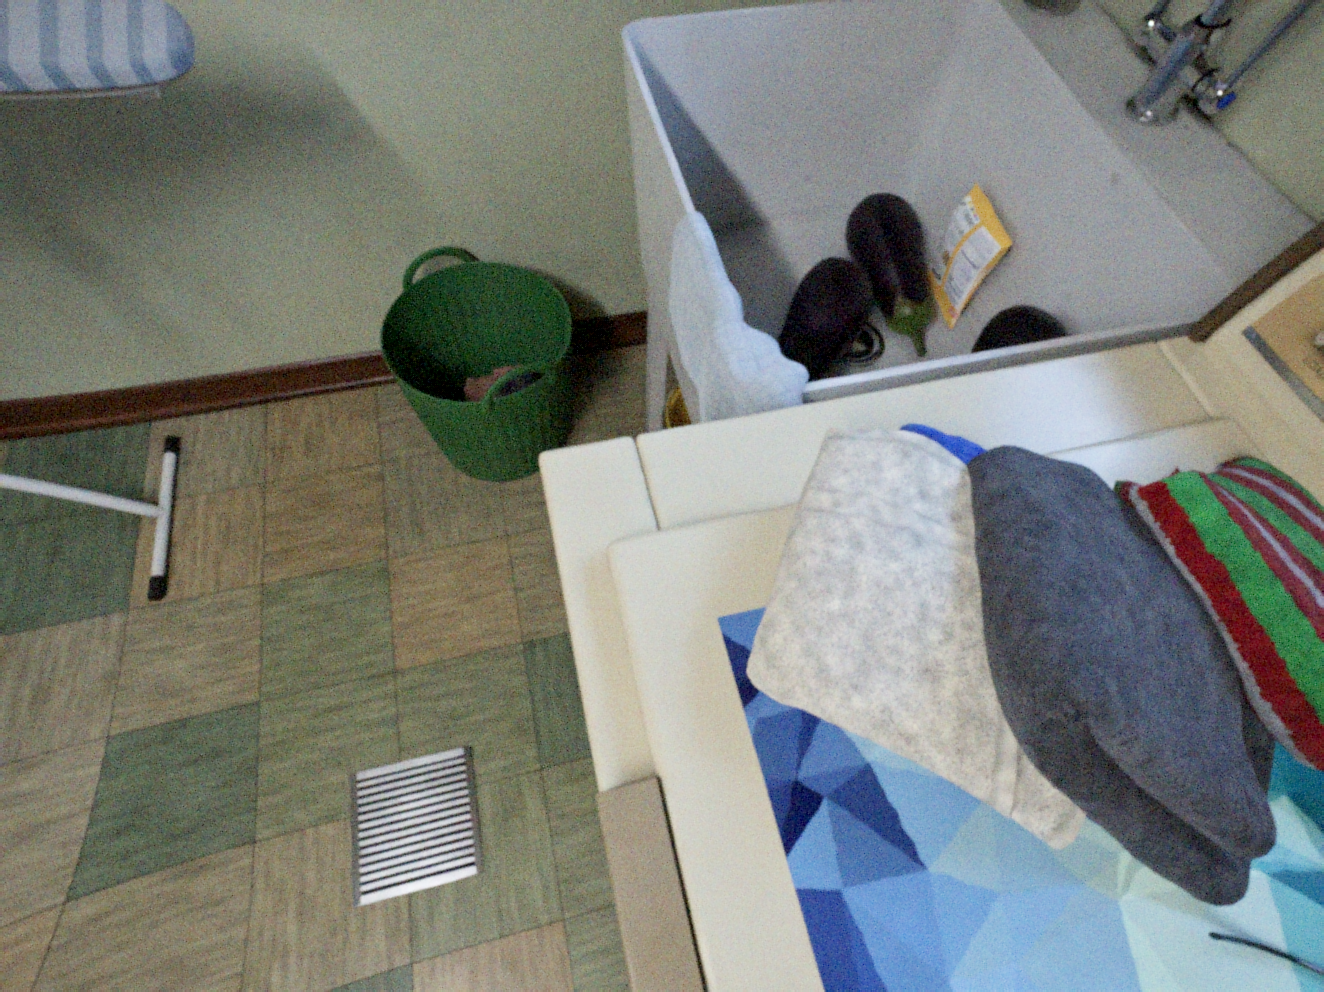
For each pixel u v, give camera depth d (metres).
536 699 1.375
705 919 0.390
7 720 1.330
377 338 1.629
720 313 0.681
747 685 0.451
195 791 1.277
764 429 0.572
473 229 1.458
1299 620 0.415
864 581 0.416
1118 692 0.351
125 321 1.447
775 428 0.573
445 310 1.537
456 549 1.518
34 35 0.811
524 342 1.637
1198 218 0.783
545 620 1.451
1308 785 0.438
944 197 1.148
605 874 1.239
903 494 0.443
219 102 1.167
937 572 0.420
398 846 1.245
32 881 1.220
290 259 1.417
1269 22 0.817
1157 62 0.839
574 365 1.769
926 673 0.400
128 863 1.226
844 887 0.399
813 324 0.992
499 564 1.506
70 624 1.412
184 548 1.495
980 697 0.395
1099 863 0.411
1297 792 0.436
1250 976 0.393
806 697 0.408
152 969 1.163
